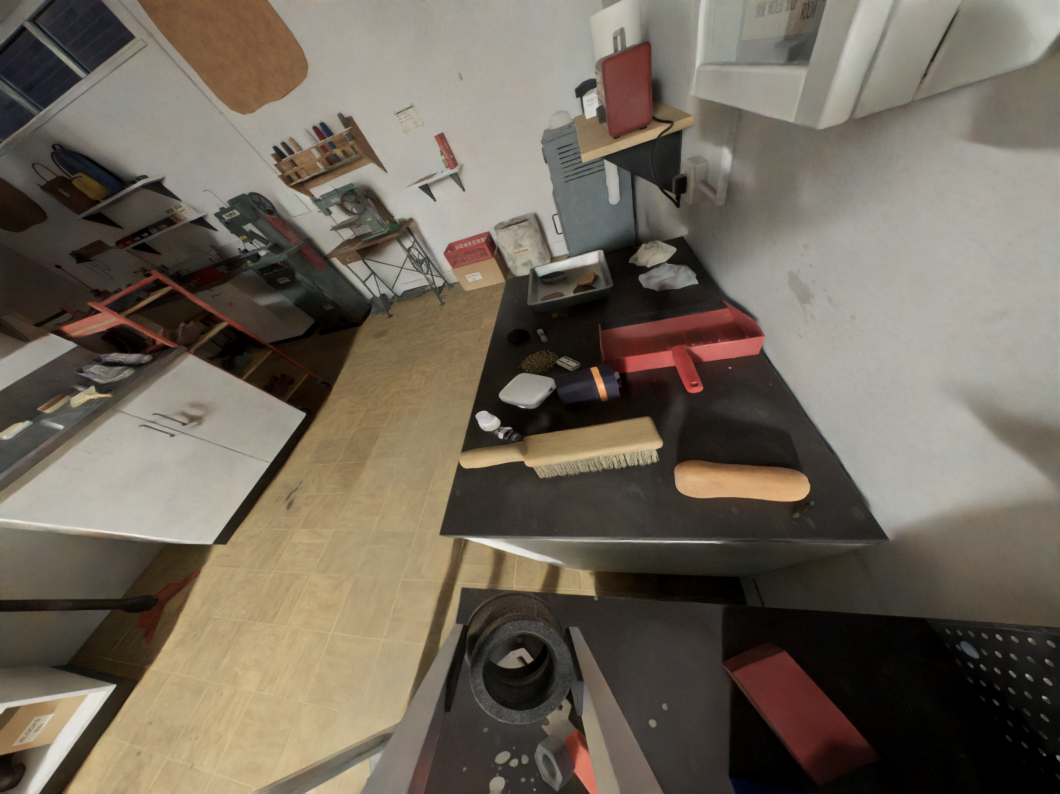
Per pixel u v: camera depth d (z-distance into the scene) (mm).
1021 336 203
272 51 1931
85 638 1569
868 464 358
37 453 1185
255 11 1798
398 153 2360
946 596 290
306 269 2877
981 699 240
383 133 2259
